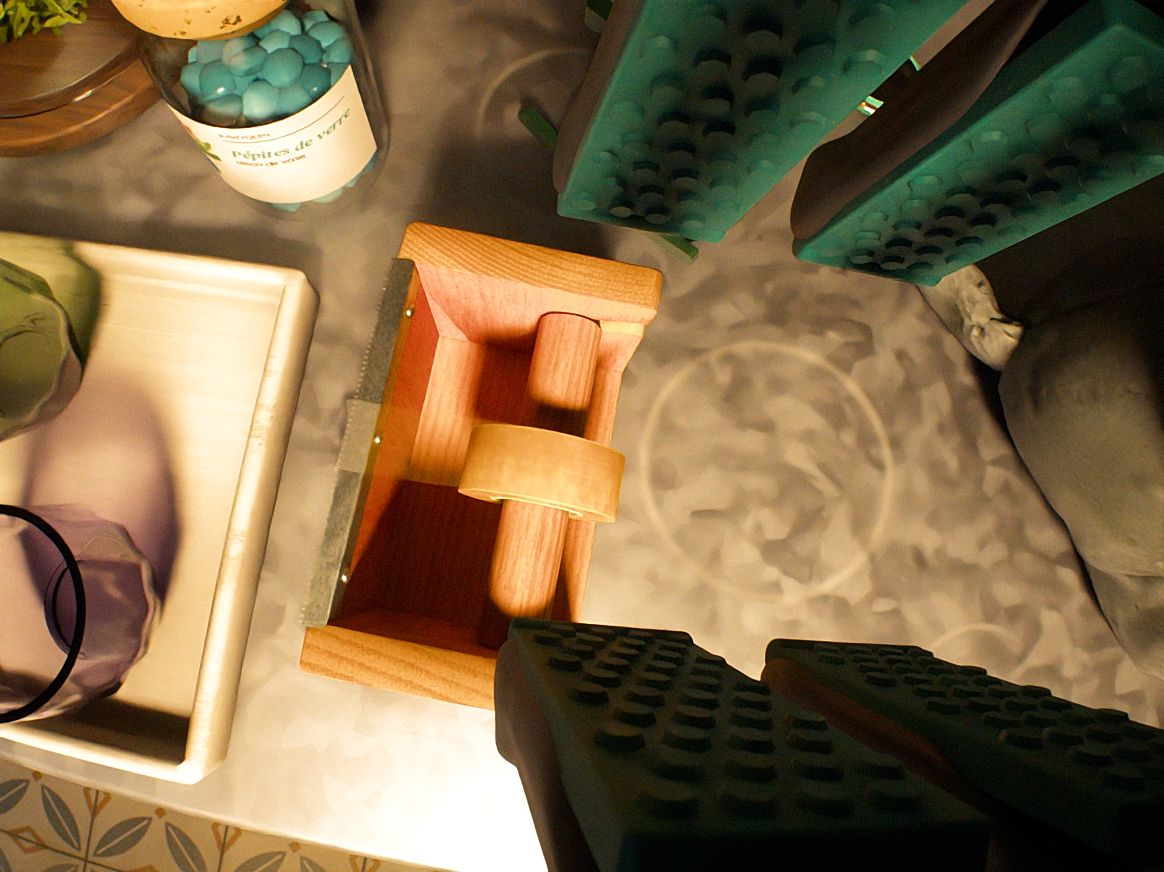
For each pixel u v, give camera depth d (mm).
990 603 261
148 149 281
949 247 75
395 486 224
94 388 252
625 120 58
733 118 57
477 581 235
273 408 239
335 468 259
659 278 193
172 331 258
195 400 253
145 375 254
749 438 269
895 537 264
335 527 173
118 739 219
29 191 275
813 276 285
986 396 278
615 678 51
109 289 260
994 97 51
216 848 879
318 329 269
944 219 67
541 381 200
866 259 79
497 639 184
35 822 867
